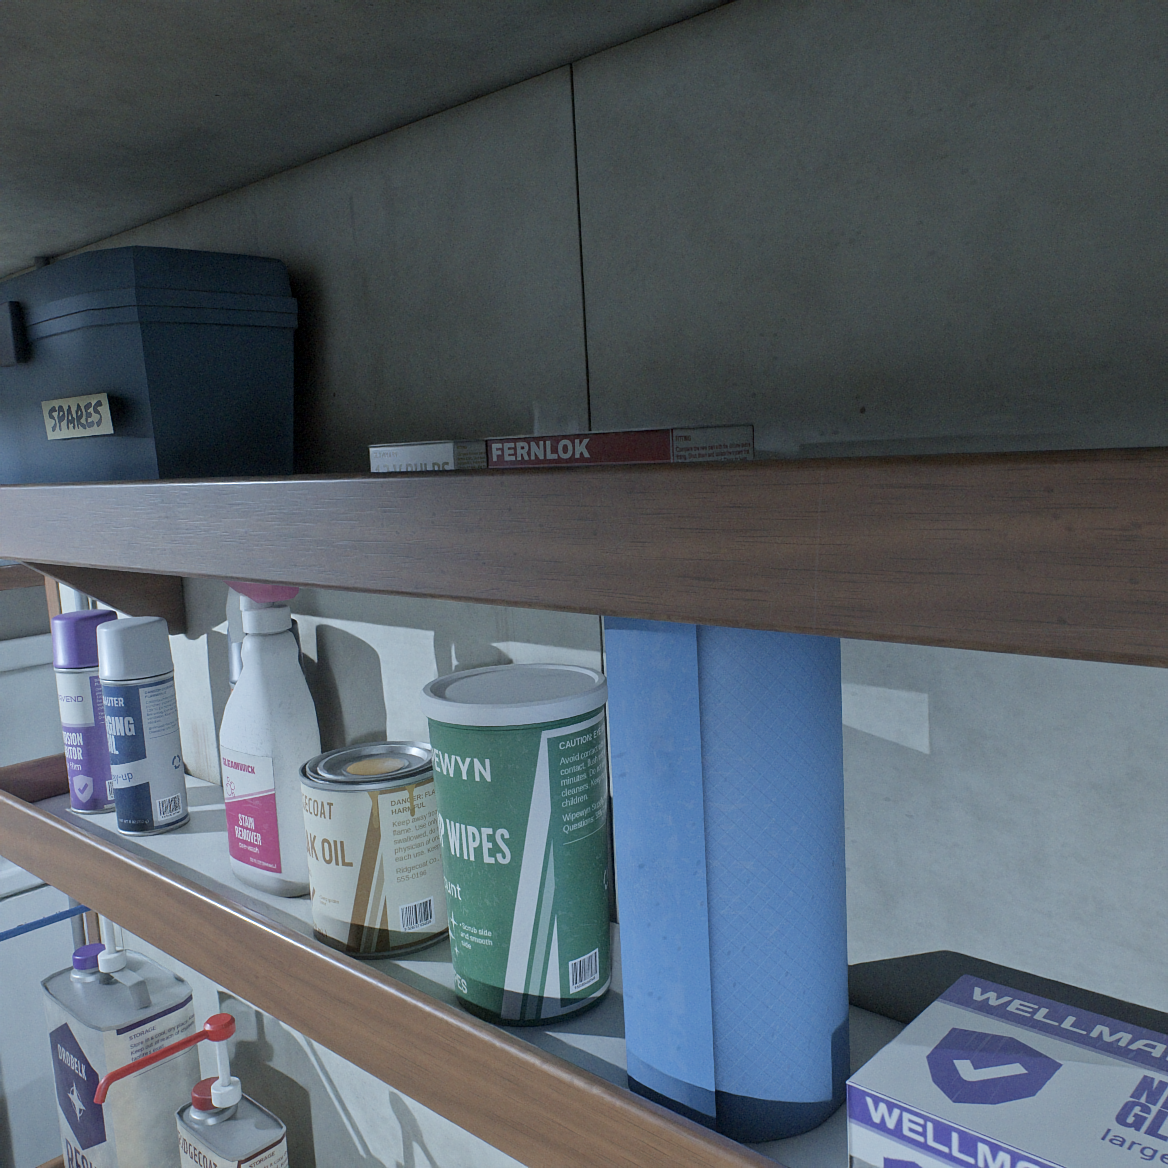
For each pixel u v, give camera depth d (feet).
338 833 2.439
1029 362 1.775
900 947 2.082
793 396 2.080
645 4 2.049
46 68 2.210
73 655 3.527
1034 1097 1.493
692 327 2.218
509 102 2.477
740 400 2.163
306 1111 3.751
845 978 1.837
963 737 1.939
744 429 1.874
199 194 3.327
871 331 1.954
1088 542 1.075
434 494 1.747
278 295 2.938
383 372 2.919
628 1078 1.914
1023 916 1.908
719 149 2.118
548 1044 2.079
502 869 2.090
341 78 2.364
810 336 2.038
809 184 1.998
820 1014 1.768
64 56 2.151
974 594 1.161
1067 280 1.718
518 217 2.506
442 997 2.279
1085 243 1.693
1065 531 1.089
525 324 2.537
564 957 2.134
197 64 2.234
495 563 1.670
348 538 1.924
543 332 2.501
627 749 1.763
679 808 1.695
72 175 3.032
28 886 7.862
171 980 3.767
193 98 2.442
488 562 1.681
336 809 2.431
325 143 2.853
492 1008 2.150
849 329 1.983
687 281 2.211
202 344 2.788
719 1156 1.521
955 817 1.970
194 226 3.473
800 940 1.729
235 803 2.888
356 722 3.228
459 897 2.155
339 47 2.183
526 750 2.052
